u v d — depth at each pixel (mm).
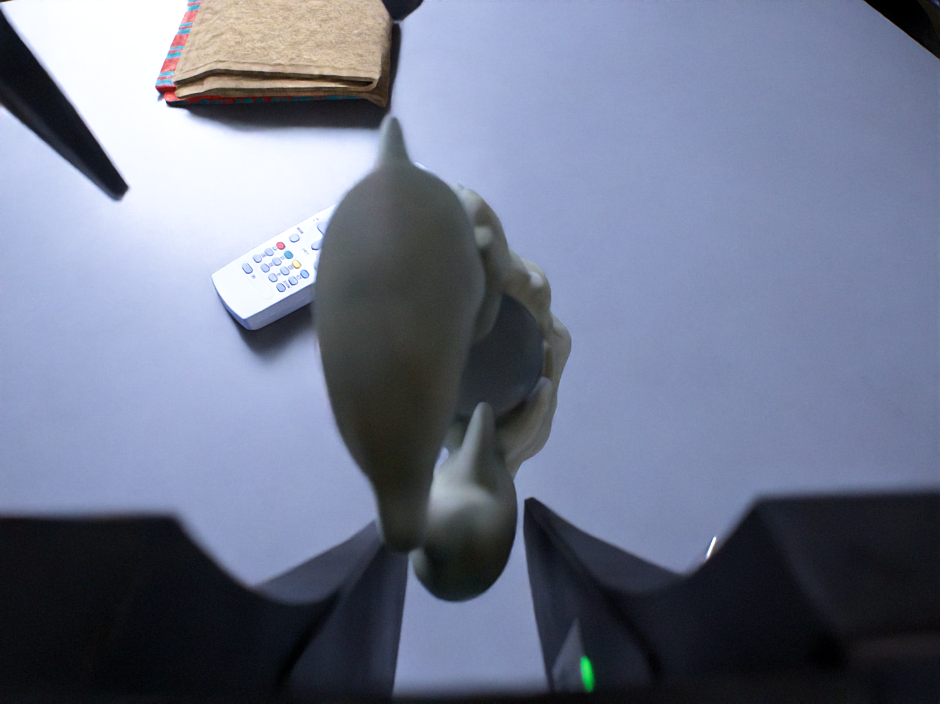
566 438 383
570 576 93
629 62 581
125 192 107
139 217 465
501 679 313
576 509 360
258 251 423
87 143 96
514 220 473
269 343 411
